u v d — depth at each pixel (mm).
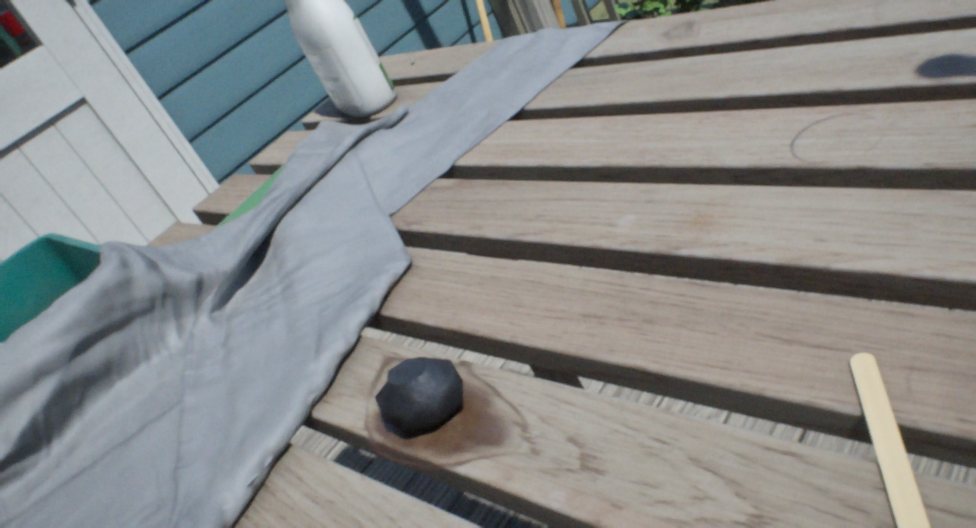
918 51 537
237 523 445
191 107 2035
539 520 384
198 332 618
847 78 547
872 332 367
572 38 818
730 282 464
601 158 601
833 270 412
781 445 340
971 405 318
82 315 578
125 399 602
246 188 879
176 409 564
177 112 2012
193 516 437
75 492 534
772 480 328
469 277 546
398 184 712
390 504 408
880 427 325
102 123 1884
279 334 584
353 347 537
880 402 334
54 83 1793
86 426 586
